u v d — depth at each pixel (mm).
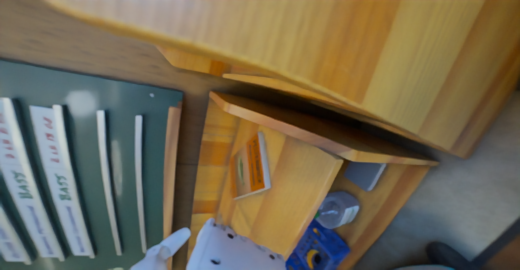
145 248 617
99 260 572
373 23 63
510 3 120
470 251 448
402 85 92
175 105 466
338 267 791
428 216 570
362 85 76
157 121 463
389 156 288
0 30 258
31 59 296
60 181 400
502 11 119
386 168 659
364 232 705
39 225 418
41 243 443
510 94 381
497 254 393
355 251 726
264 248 131
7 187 354
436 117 145
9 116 294
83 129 386
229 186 597
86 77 345
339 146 237
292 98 637
